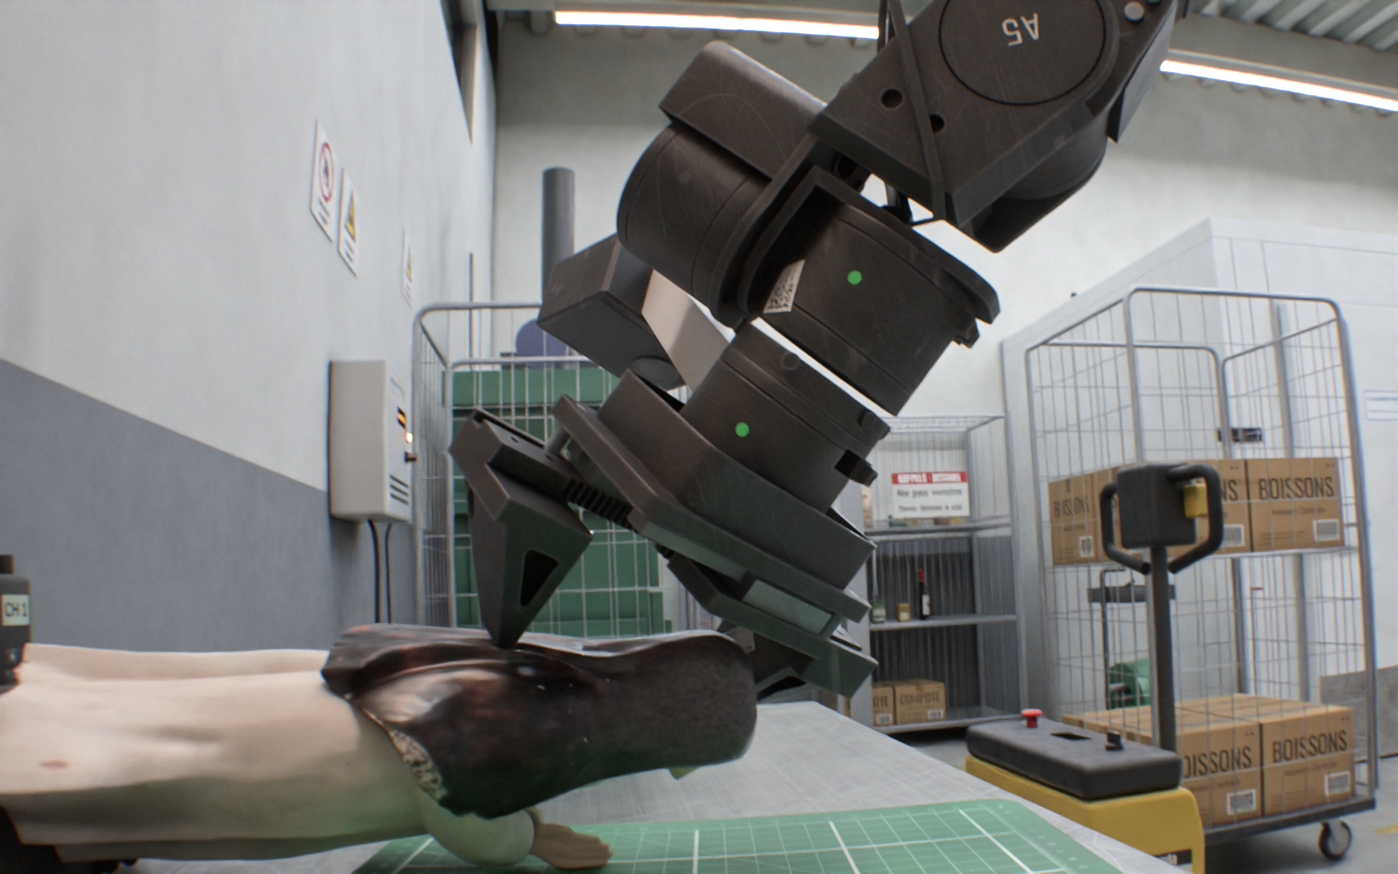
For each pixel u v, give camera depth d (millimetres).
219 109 1365
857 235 302
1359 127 7798
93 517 988
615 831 374
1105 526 2118
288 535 1769
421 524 2713
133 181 1080
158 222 1165
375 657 283
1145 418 5070
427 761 268
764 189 311
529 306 2733
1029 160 284
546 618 3479
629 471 283
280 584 1705
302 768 268
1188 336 4653
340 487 2083
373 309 2587
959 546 6647
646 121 6466
